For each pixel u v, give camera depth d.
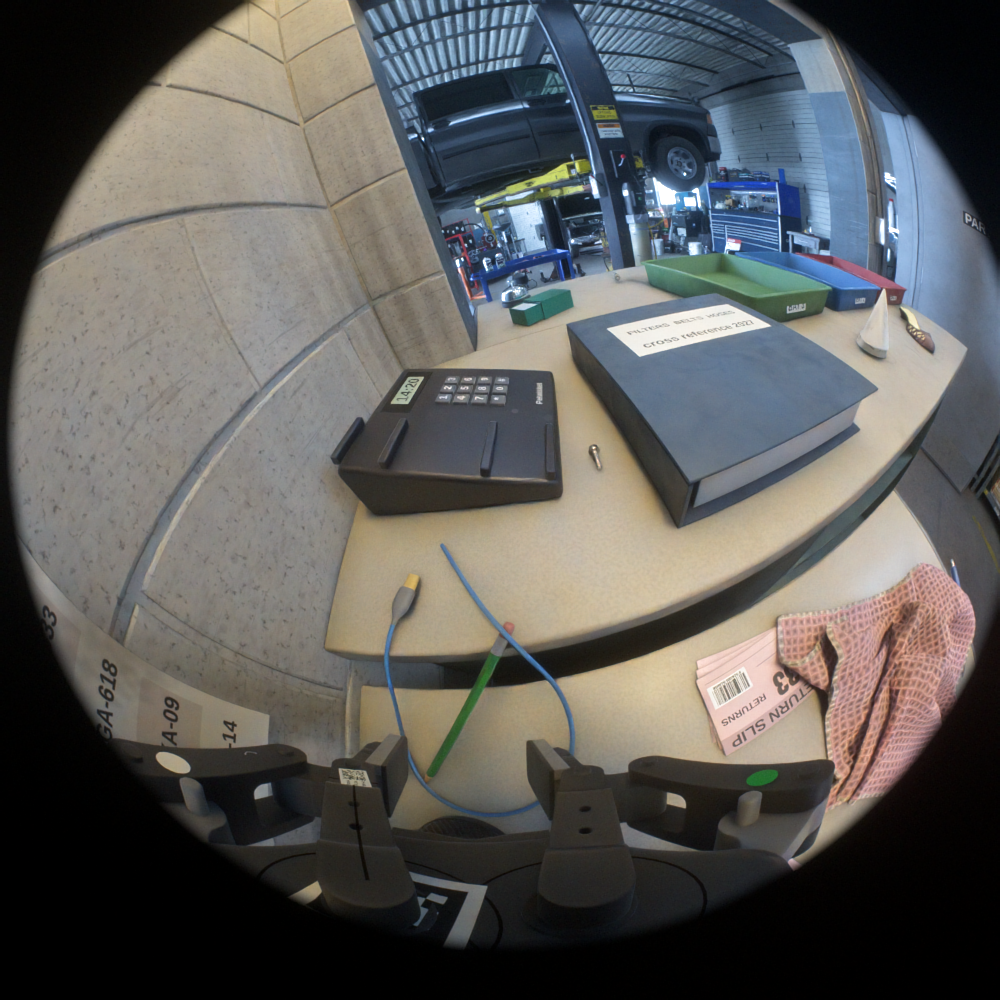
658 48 1.392
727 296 0.378
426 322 0.502
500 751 0.133
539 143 2.100
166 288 0.087
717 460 0.156
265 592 0.147
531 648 0.164
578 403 0.331
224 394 0.155
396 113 0.316
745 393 0.189
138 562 0.055
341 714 0.152
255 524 0.162
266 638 0.128
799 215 2.350
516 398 0.316
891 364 0.191
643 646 0.439
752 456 0.149
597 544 0.198
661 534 0.187
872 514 0.143
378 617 0.191
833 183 0.336
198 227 0.104
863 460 0.144
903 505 0.119
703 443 0.169
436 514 0.262
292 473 0.221
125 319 0.055
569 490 0.243
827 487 0.151
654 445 0.197
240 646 0.103
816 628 0.113
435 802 0.097
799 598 0.142
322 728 0.122
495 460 0.245
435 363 0.555
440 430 0.274
